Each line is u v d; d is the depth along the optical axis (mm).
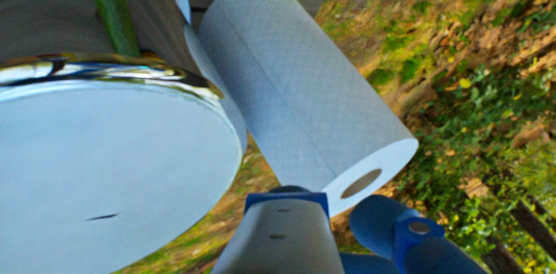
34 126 162
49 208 214
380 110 303
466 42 2738
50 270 274
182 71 195
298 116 302
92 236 267
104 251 296
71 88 157
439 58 2768
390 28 2091
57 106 161
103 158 205
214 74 236
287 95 311
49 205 212
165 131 215
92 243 275
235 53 351
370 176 346
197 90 204
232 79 357
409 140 298
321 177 283
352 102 299
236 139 264
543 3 2716
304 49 328
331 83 308
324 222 58
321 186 283
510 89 3772
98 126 184
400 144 294
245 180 2720
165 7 241
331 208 343
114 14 188
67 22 167
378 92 2669
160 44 197
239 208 3102
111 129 190
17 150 168
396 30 2085
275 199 74
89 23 173
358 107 297
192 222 341
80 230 252
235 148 273
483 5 2461
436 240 109
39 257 252
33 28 157
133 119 193
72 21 169
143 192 255
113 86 169
